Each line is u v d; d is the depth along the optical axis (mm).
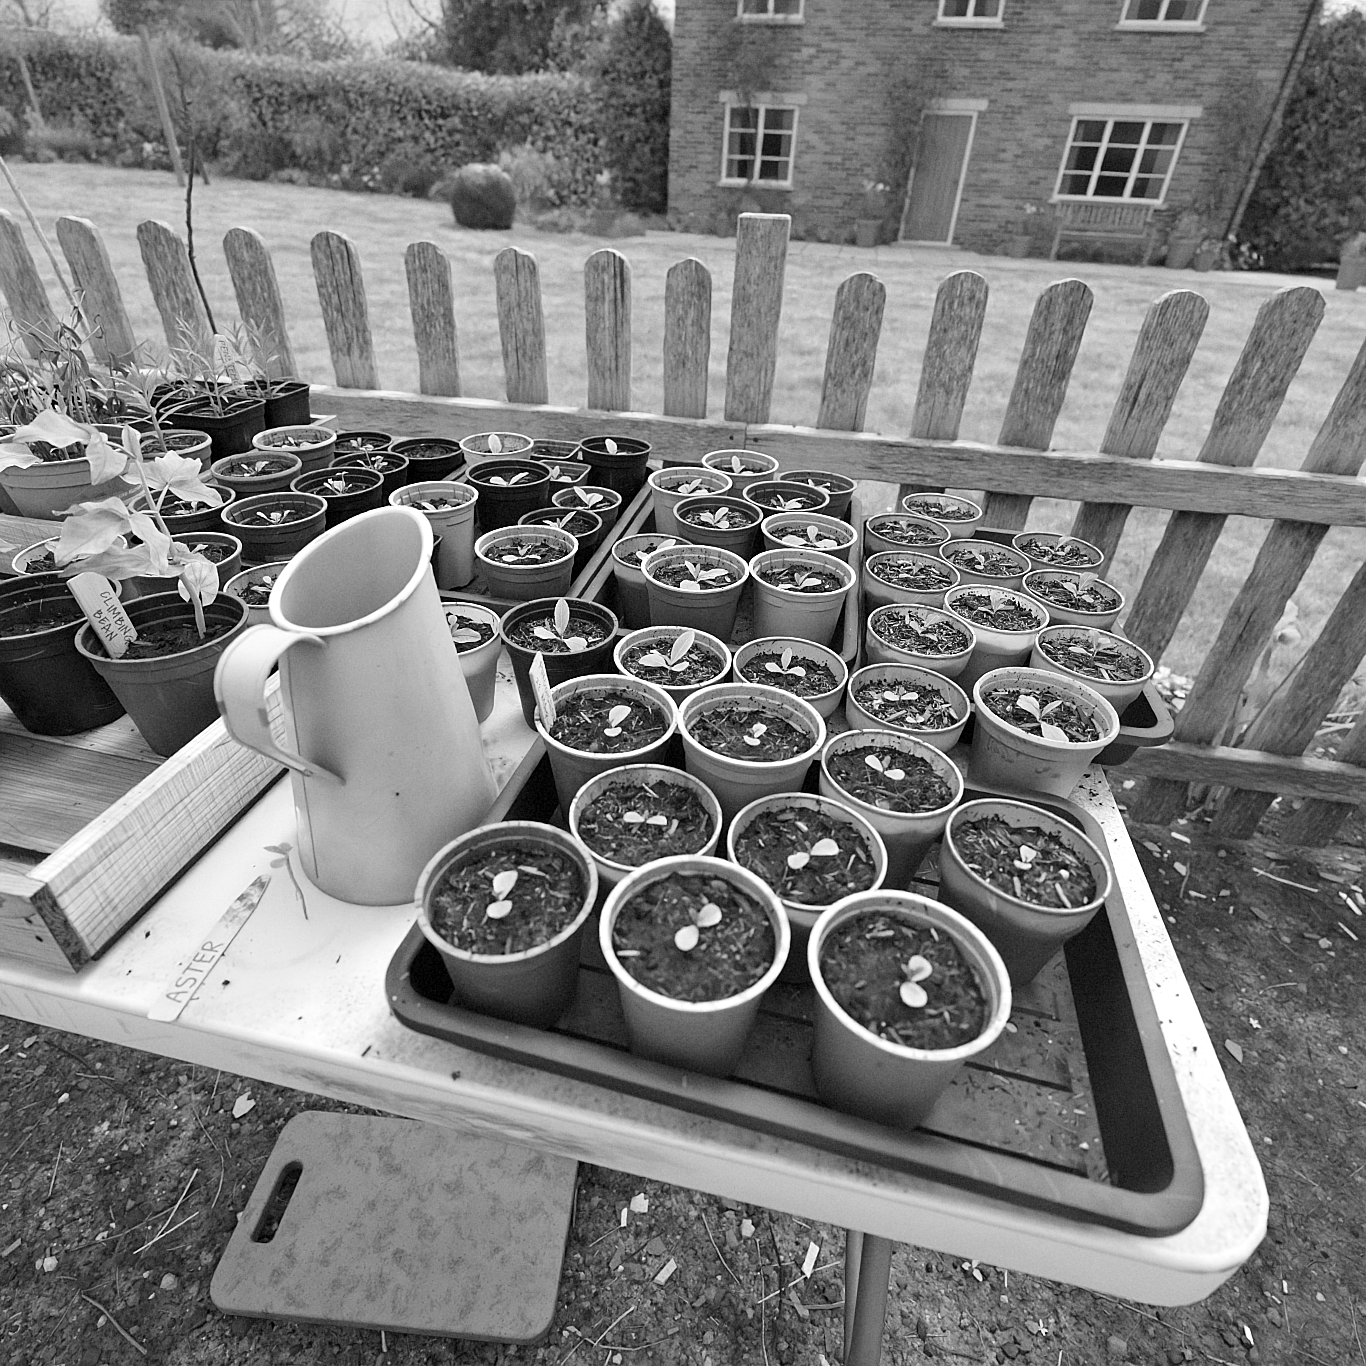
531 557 694
